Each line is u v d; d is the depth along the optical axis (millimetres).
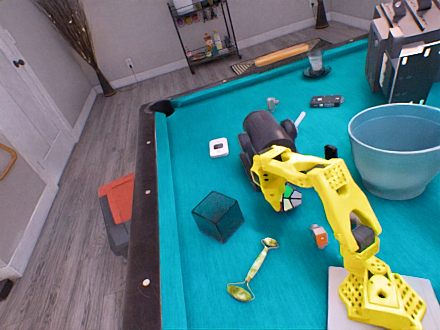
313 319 507
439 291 499
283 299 546
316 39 3708
